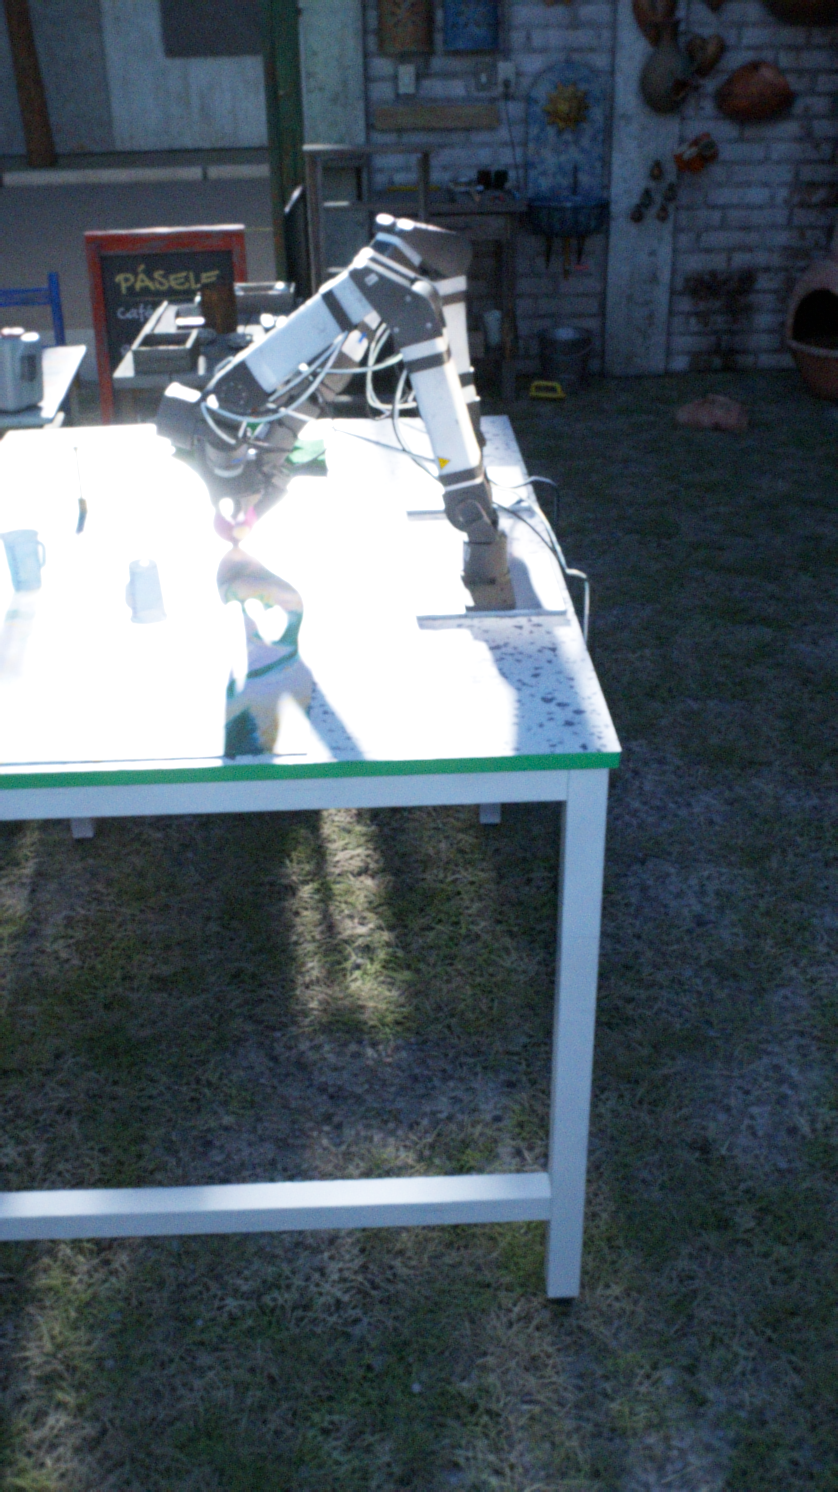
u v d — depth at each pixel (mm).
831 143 6091
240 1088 2391
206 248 4778
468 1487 1742
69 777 1522
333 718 1611
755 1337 1928
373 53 5875
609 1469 1755
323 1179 2205
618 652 3883
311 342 1772
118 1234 1878
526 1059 2441
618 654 3879
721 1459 1767
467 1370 1893
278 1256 2072
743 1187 2167
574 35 5859
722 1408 1832
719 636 3971
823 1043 2459
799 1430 1792
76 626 1852
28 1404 1857
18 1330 1953
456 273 2077
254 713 1621
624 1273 2021
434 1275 2035
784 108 5918
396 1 5693
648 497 4986
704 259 6319
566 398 6202
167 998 2594
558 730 1574
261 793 1552
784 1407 1830
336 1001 2576
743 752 3362
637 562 4480
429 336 1746
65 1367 1907
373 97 5956
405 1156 2245
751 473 5253
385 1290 2014
